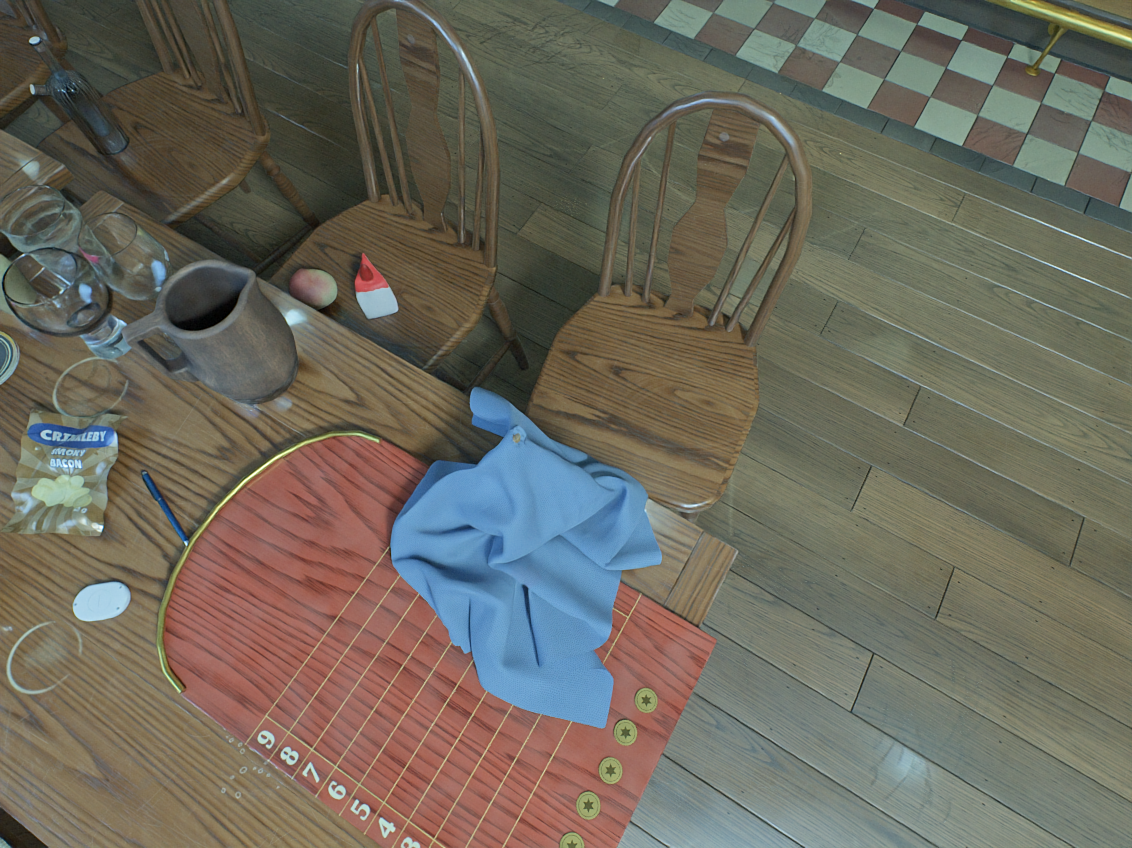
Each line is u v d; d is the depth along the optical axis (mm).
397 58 2313
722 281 1952
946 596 1592
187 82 1627
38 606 841
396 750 761
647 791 1419
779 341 1872
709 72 2304
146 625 833
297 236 1805
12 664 814
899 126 2209
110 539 876
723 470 1239
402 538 828
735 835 1389
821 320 1902
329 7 2413
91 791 761
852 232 2030
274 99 2226
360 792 744
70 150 1534
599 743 766
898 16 2428
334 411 954
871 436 1757
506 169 2117
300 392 965
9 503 894
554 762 758
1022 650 1545
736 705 1489
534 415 1280
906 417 1788
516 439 767
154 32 1561
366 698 783
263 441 934
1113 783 1439
